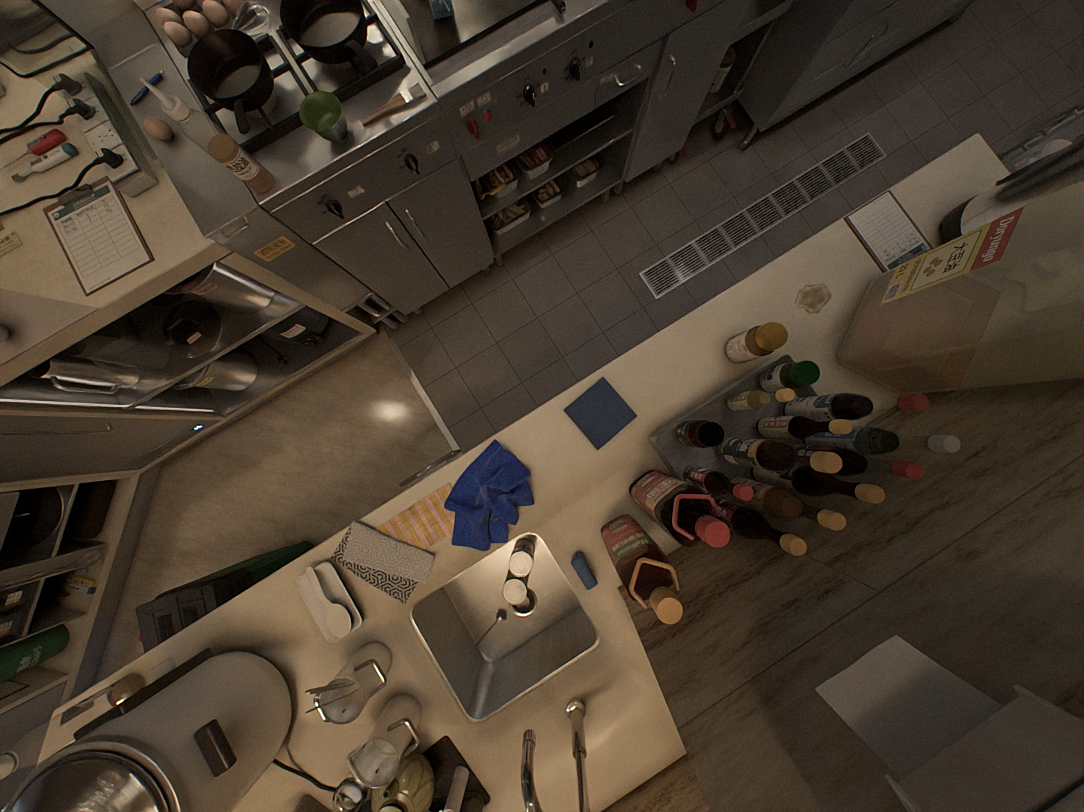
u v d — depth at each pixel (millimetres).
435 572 729
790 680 364
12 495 1143
